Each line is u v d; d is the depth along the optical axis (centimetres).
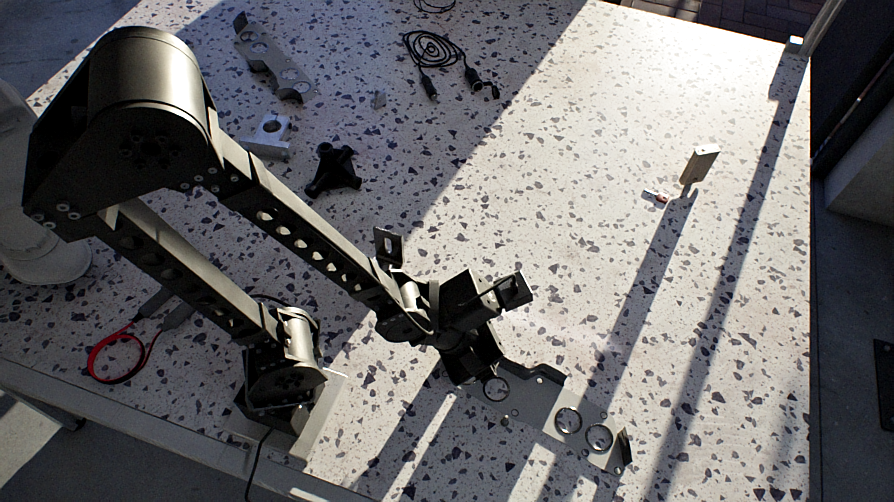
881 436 164.4
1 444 151.2
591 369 91.2
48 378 86.4
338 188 107.7
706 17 275.0
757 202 112.5
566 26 141.4
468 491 80.1
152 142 38.2
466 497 79.7
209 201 106.0
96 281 95.6
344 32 135.7
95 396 85.2
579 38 138.9
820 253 199.8
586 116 123.8
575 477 81.9
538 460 83.0
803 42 137.7
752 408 89.0
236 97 121.6
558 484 81.3
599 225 107.4
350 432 83.9
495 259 102.0
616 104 126.4
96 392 85.2
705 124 124.2
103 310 92.7
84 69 39.4
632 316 97.0
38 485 146.2
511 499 79.8
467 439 84.1
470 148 116.8
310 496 79.0
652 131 122.2
